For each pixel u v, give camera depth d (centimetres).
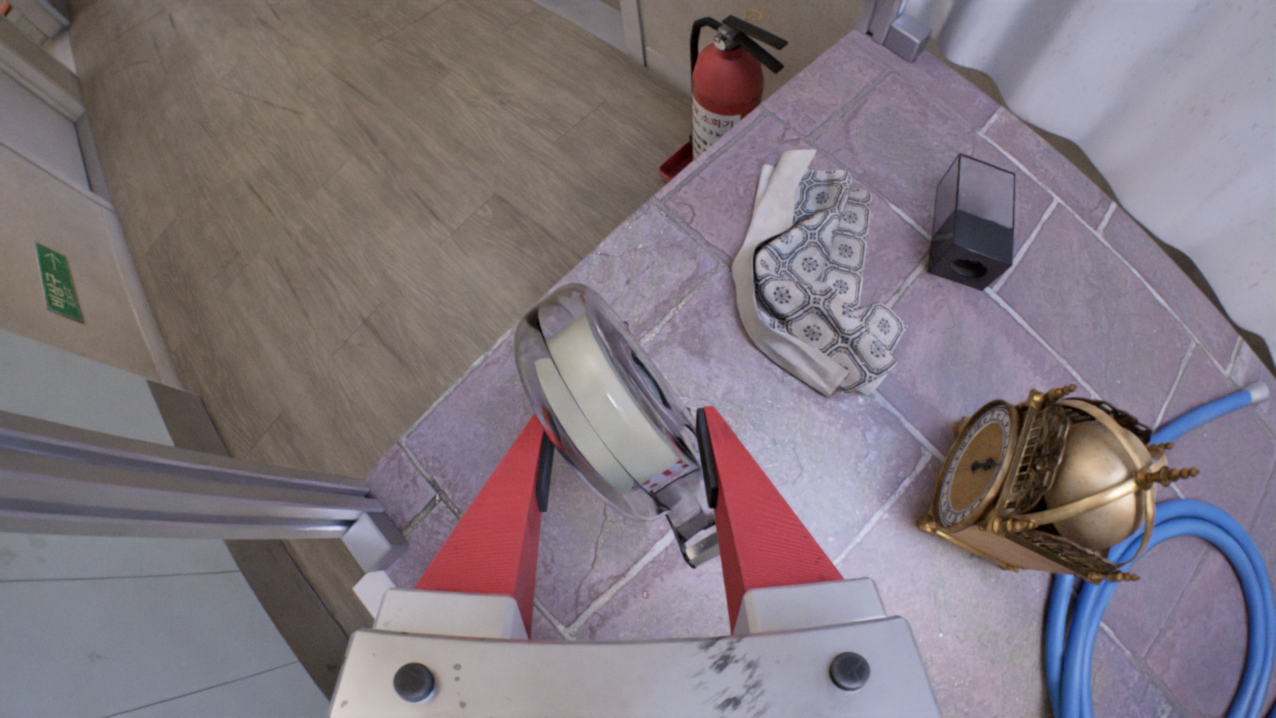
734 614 11.3
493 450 34.8
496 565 10.8
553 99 135.0
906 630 7.6
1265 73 19.4
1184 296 33.0
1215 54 22.1
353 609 104.9
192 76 161.5
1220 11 20.2
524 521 12.0
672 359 35.4
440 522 33.9
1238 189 25.8
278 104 148.1
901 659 7.2
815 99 40.0
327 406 117.9
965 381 33.3
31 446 12.0
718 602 31.2
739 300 34.9
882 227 36.6
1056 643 26.9
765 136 39.4
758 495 12.7
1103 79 30.6
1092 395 32.0
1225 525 27.1
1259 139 22.2
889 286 35.5
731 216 37.8
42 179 111.9
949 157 37.8
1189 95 25.4
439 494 34.4
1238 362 31.0
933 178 37.4
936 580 30.2
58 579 50.3
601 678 7.2
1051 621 27.6
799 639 7.6
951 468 29.8
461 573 10.6
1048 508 20.1
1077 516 18.7
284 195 136.6
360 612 104.7
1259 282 28.2
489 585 10.3
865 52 41.1
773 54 98.4
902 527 31.3
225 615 76.4
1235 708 23.4
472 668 7.2
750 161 38.9
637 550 32.5
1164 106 27.7
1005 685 27.7
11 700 33.3
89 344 95.9
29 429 12.0
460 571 10.6
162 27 178.3
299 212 134.1
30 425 12.1
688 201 38.4
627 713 6.7
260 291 128.6
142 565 67.1
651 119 130.4
